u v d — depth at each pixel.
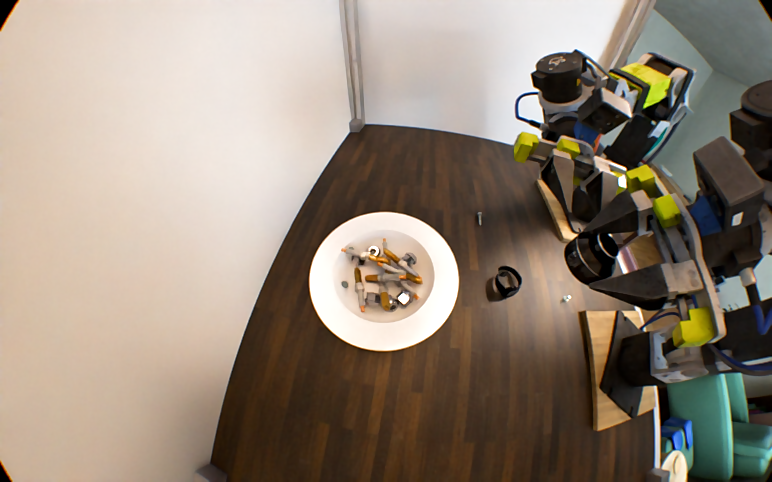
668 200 0.066
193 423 0.132
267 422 0.186
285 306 0.283
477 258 0.332
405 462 0.167
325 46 0.314
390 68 0.459
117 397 0.057
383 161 0.492
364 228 0.326
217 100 0.147
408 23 0.341
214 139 0.163
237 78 0.160
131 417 0.063
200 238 0.172
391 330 0.237
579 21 0.200
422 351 0.250
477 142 0.574
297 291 0.297
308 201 0.411
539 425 0.176
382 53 0.422
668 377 0.097
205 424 0.149
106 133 0.052
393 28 0.357
